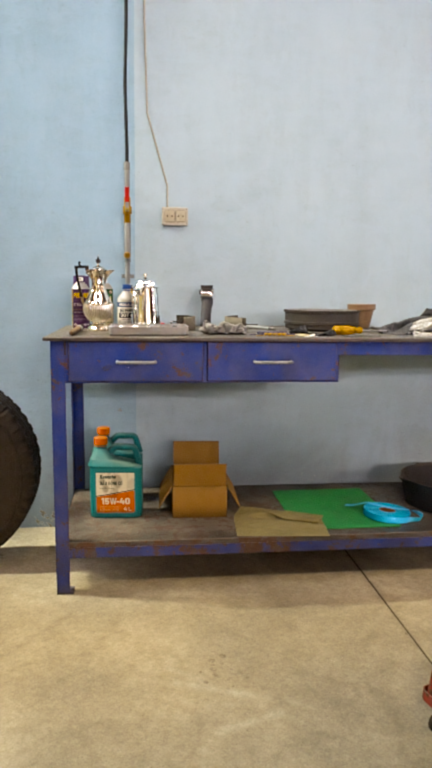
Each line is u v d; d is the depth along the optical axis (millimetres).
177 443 2718
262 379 2143
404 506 2573
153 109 2593
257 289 2745
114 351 2077
